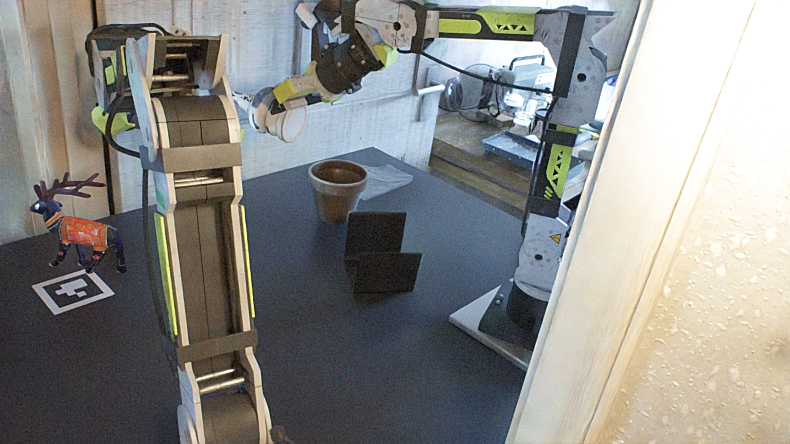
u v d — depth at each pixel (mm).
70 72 1055
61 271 965
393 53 877
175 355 524
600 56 788
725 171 360
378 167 1454
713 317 389
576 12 754
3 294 901
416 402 821
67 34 1026
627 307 408
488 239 1232
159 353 838
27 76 1028
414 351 910
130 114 743
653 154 368
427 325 967
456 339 947
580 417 457
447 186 1424
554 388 472
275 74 1329
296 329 918
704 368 402
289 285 1011
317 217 1219
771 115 337
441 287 1064
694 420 416
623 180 390
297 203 1259
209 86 532
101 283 952
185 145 484
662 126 360
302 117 1011
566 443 473
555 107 808
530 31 774
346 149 1587
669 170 365
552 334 462
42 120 1065
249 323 549
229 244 554
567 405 462
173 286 510
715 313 387
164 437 721
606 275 412
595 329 428
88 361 808
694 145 356
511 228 1286
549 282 911
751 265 365
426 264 1122
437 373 875
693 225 381
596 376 438
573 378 452
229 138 501
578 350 443
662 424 433
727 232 369
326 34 925
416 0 862
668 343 413
